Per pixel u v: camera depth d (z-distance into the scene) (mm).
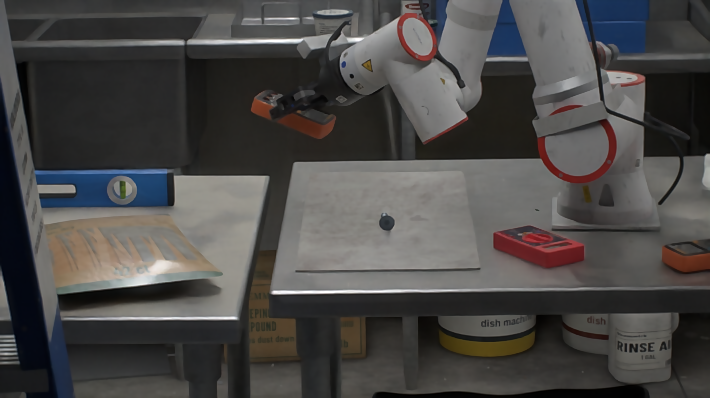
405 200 2984
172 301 2598
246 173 5274
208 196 3127
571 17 2653
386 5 5112
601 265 2629
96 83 4576
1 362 1582
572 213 2828
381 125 5234
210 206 3067
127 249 2651
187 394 4717
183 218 2999
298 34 4639
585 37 2674
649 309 2536
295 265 2655
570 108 2647
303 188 3082
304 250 2718
